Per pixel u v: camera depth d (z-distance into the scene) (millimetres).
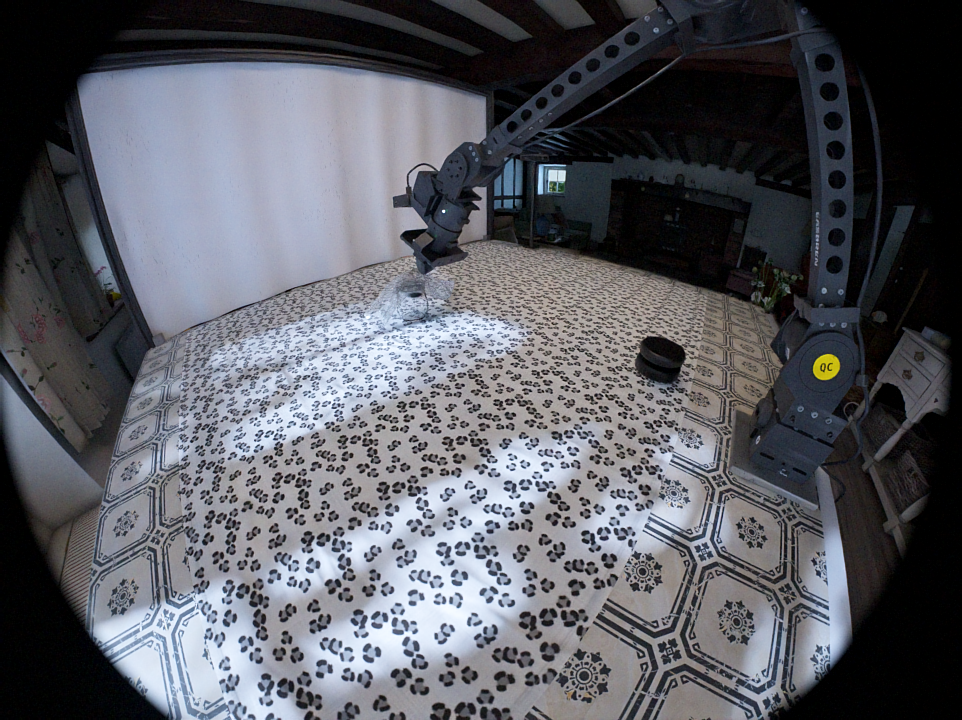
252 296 781
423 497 270
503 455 317
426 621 167
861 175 1362
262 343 552
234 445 308
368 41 967
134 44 431
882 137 646
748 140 1534
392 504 262
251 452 302
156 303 546
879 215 100
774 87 887
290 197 763
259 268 765
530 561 211
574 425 353
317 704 103
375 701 112
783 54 490
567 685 122
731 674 97
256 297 790
